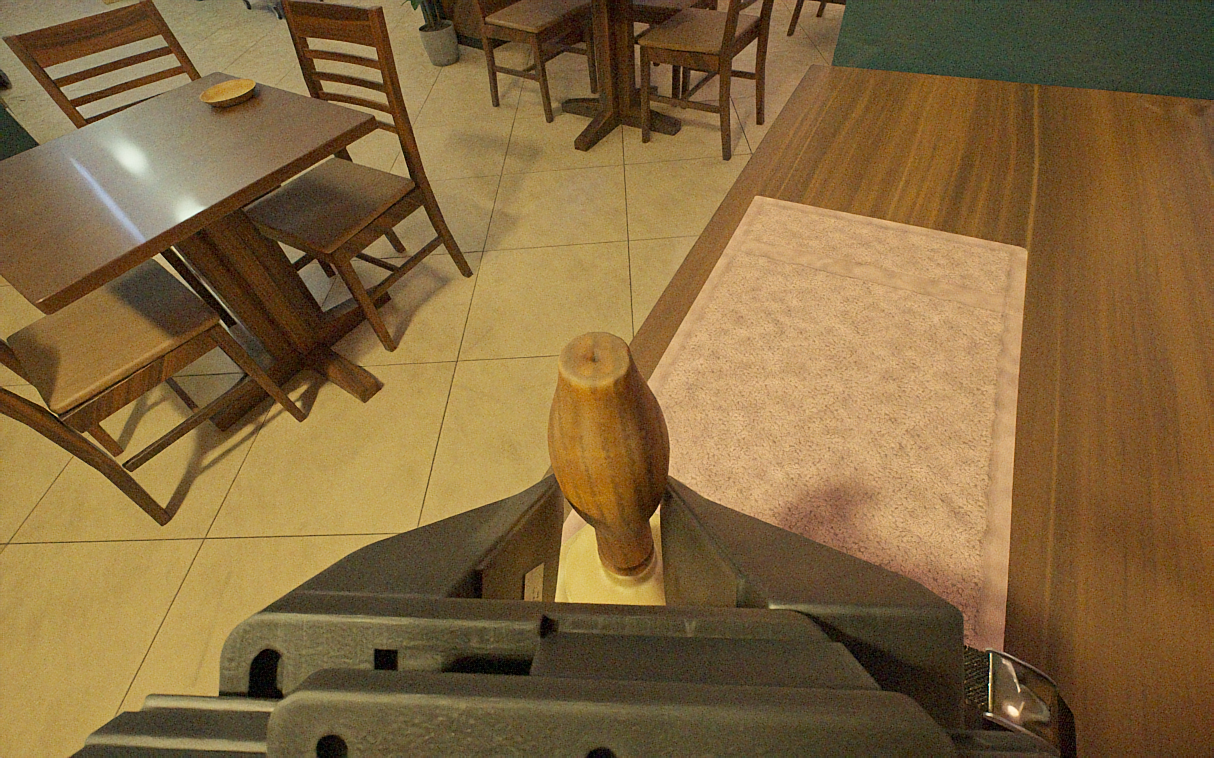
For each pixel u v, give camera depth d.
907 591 0.058
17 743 1.129
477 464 1.470
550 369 1.672
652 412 0.095
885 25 0.487
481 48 3.627
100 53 4.519
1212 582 0.199
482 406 1.602
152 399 1.760
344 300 2.001
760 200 0.382
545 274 1.984
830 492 0.233
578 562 0.168
